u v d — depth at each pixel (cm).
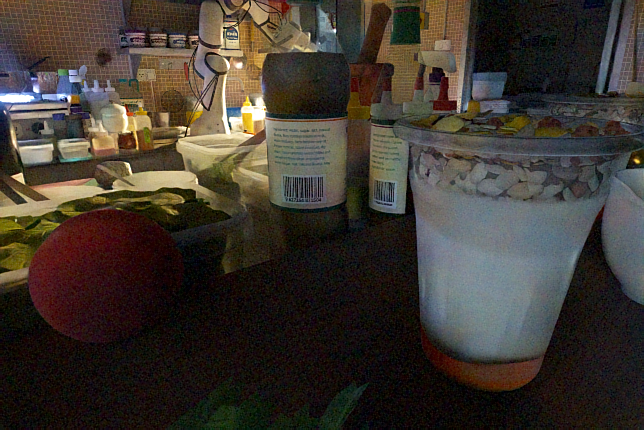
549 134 14.6
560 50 442.4
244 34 282.2
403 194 47.9
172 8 249.6
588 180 14.5
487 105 119.8
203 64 198.4
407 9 43.6
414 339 22.9
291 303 26.6
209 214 34.1
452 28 302.7
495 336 17.0
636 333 23.3
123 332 21.0
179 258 23.3
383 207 49.1
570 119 19.5
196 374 20.3
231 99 287.9
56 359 21.5
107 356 21.7
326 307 26.1
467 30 294.0
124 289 20.0
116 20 232.7
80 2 220.2
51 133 169.0
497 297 16.2
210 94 203.5
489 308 16.5
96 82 201.4
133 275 20.3
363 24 365.4
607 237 26.3
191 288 28.5
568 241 15.3
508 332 16.8
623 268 25.5
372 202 50.4
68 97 182.2
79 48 225.0
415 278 29.8
